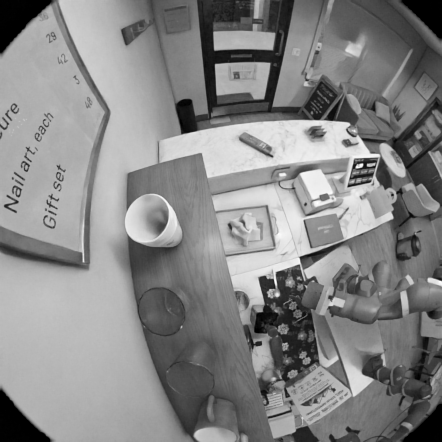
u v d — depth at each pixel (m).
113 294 0.225
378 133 1.860
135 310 0.273
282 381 0.485
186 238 0.323
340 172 0.913
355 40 0.878
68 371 0.073
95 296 0.180
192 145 0.716
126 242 0.318
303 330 0.649
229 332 0.269
